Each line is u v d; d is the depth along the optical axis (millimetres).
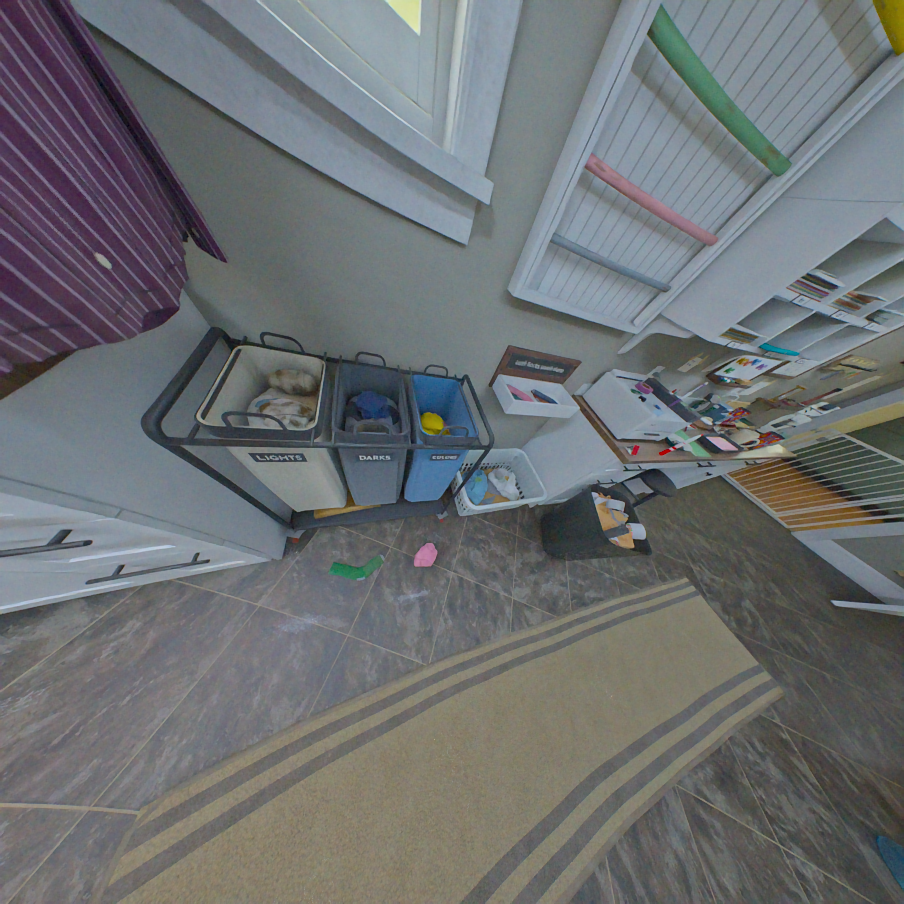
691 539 1969
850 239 606
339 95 397
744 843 986
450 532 1302
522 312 775
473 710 898
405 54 452
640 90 486
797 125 599
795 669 1514
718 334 756
